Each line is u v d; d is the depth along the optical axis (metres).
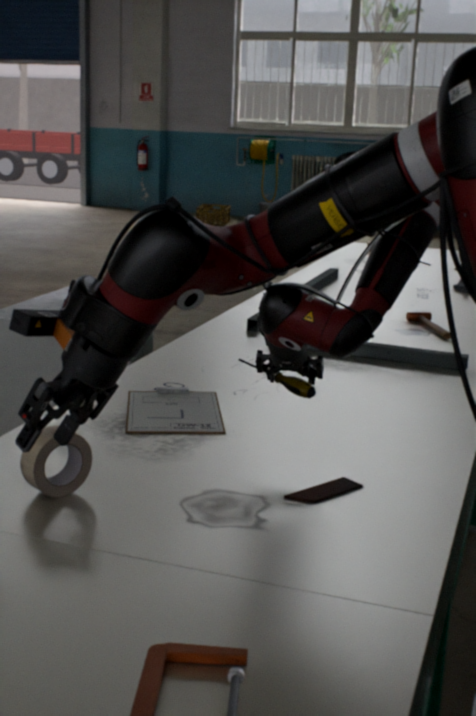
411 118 13.102
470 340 3.024
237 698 1.101
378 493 1.753
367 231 1.077
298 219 1.091
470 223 0.837
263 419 2.155
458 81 0.831
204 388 2.380
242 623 1.286
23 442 1.129
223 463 1.874
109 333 1.074
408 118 13.112
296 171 13.525
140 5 13.558
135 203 14.312
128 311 1.061
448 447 2.017
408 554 1.511
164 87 13.885
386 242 1.692
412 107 13.064
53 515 1.604
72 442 1.670
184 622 1.283
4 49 14.562
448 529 1.610
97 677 1.151
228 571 1.431
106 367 1.096
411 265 1.693
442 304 3.606
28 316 1.098
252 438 2.025
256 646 1.232
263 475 1.819
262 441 2.009
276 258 1.129
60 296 3.666
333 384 2.462
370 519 1.638
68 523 1.575
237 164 13.900
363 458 1.932
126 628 1.263
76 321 1.071
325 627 1.285
